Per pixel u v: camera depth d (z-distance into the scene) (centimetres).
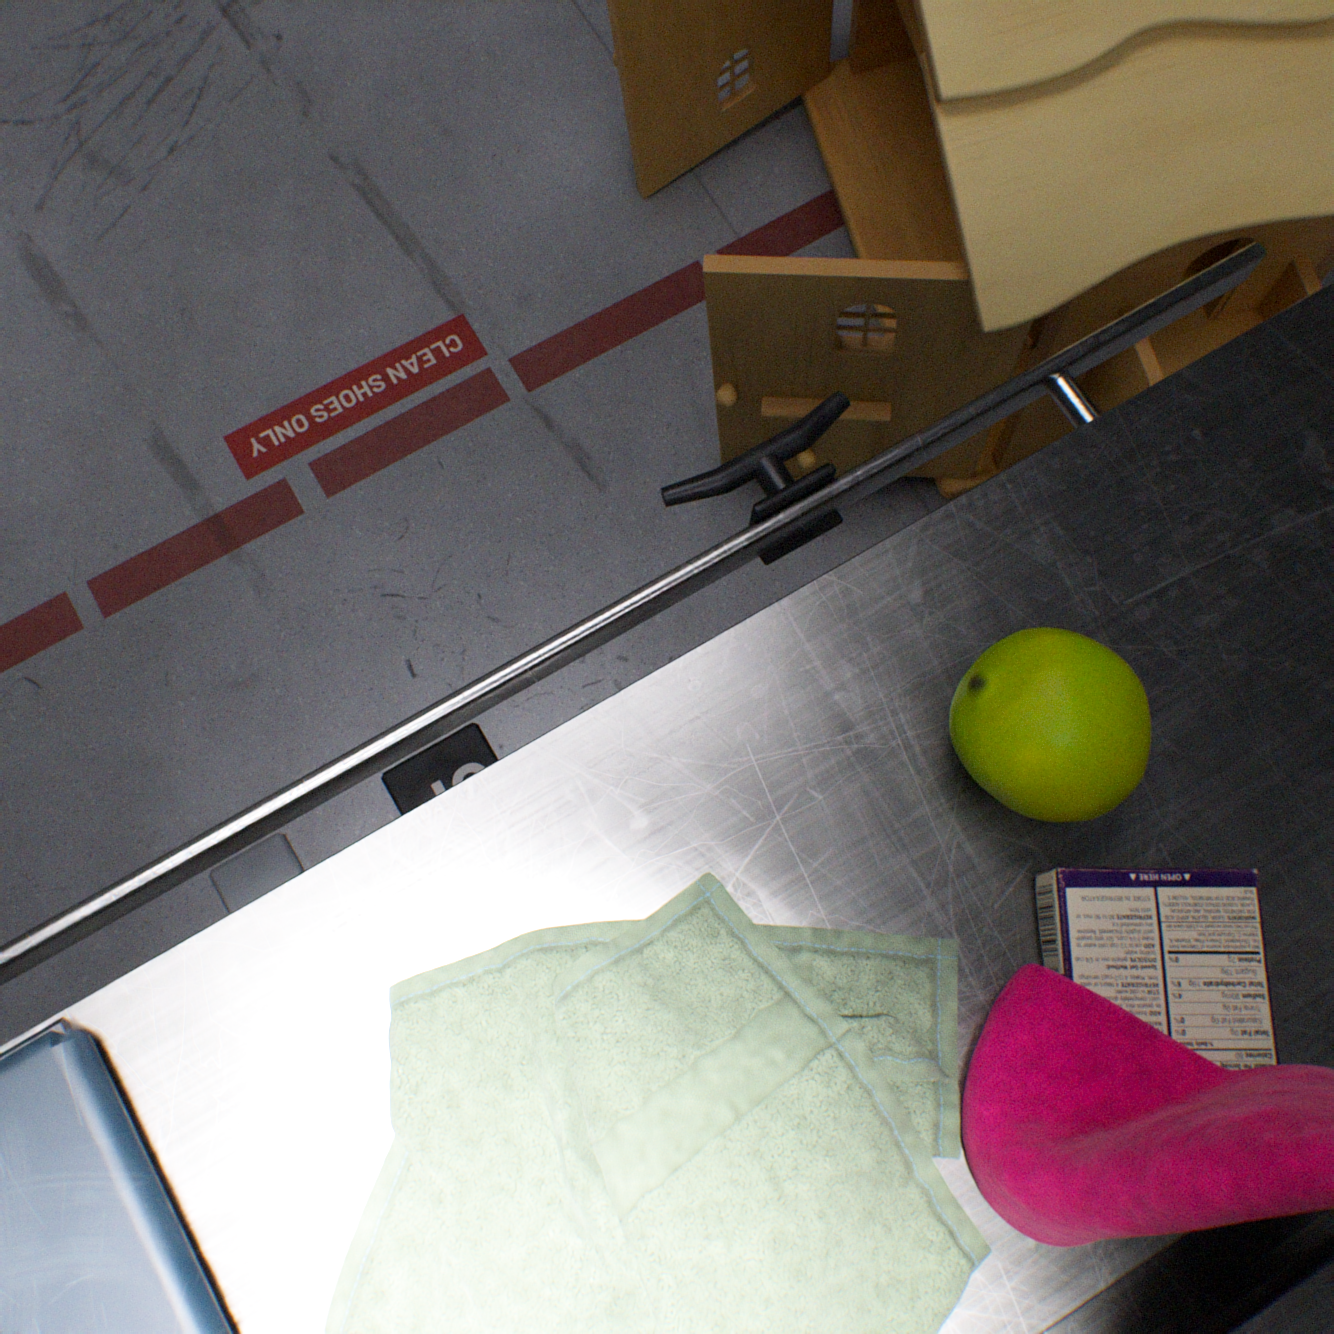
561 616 140.3
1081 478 54.1
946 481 142.4
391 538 142.7
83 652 139.1
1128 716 45.2
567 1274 45.1
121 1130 45.7
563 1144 45.2
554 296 150.9
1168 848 49.9
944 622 52.4
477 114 157.6
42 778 135.4
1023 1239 46.2
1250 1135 34.6
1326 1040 48.0
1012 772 45.4
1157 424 54.8
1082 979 45.7
